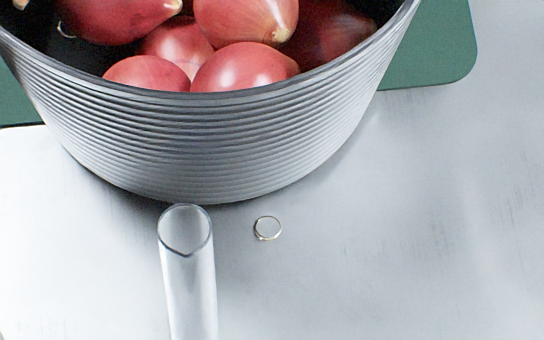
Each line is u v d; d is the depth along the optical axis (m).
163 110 0.970
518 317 1.131
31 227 1.161
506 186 1.177
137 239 1.157
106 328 1.126
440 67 1.218
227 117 0.982
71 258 1.150
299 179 1.179
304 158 1.116
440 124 1.200
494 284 1.142
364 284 1.142
